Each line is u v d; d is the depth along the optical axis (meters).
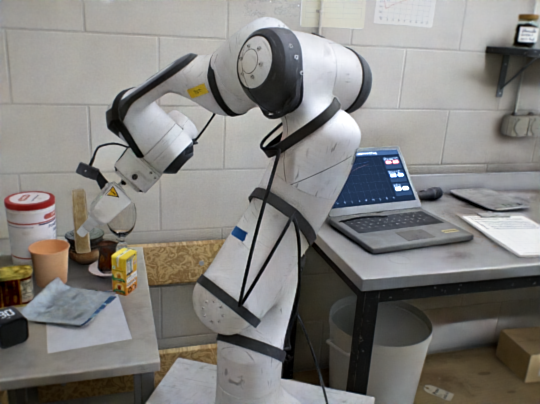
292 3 1.573
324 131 0.680
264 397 0.854
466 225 1.582
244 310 0.719
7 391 1.706
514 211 1.741
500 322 2.225
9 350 1.067
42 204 1.339
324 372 1.962
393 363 1.574
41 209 1.343
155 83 0.904
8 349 1.070
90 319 1.187
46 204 1.350
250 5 1.541
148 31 1.486
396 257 1.322
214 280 0.732
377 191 1.612
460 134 1.880
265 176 0.747
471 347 2.224
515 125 1.861
